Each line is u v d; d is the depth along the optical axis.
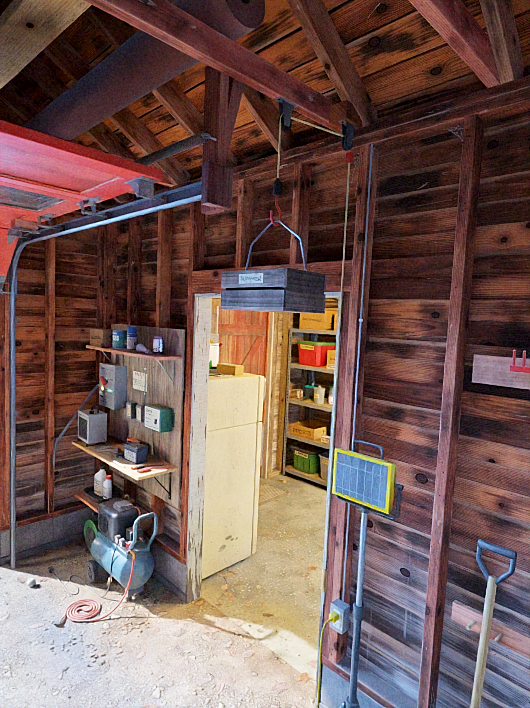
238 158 2.572
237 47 1.466
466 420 1.706
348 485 1.673
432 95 1.770
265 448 5.208
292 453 5.700
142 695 2.193
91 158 1.437
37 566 3.245
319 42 1.631
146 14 1.231
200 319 2.762
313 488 5.003
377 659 2.014
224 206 1.492
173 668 2.364
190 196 1.608
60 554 3.415
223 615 2.803
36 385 3.395
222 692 2.227
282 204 2.339
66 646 2.490
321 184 2.160
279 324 5.300
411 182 1.836
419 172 1.808
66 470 3.617
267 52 1.891
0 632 2.568
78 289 3.554
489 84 1.512
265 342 5.142
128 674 2.315
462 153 1.598
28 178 1.711
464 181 1.596
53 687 2.214
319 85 1.933
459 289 1.620
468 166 1.585
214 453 3.091
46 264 3.336
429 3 1.128
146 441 3.163
